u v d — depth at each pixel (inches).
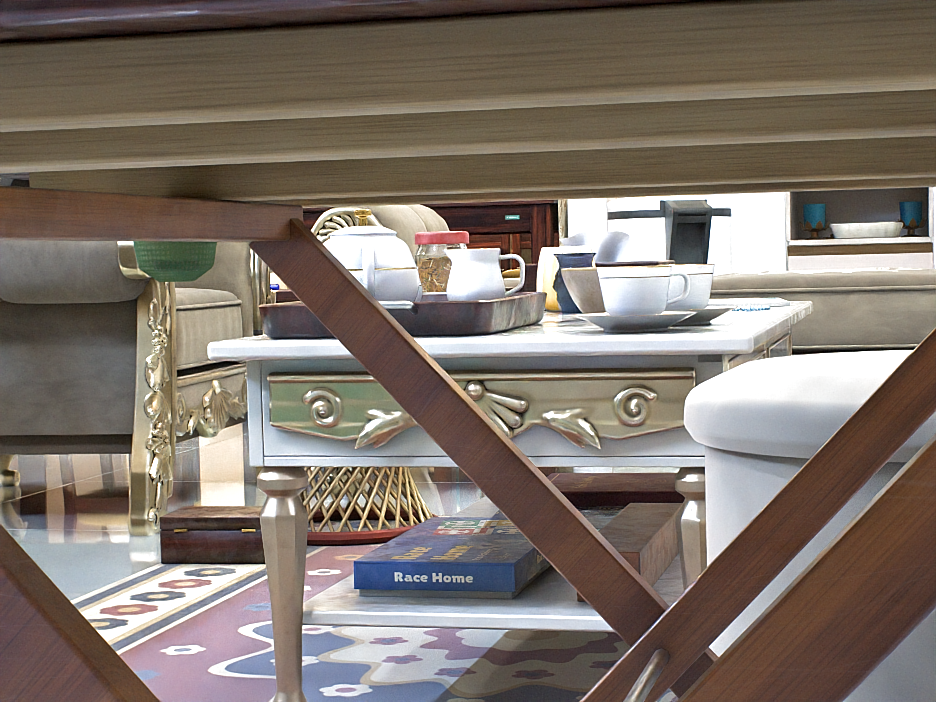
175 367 150.57
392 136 25.48
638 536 88.31
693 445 78.26
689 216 190.85
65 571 128.68
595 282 93.89
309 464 82.43
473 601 85.27
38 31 18.27
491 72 17.79
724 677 21.63
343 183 42.11
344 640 101.86
